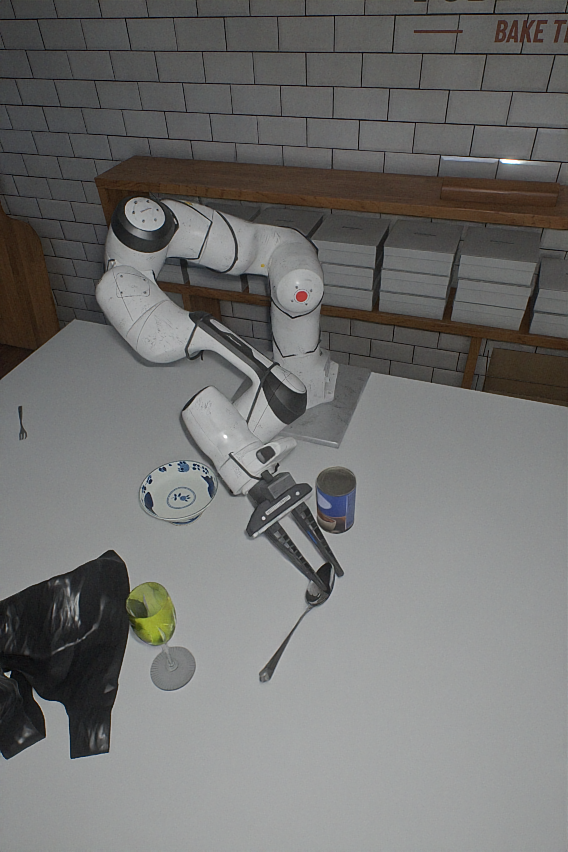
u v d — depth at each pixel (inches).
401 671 34.62
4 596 39.80
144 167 88.08
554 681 33.78
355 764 30.87
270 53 76.73
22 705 32.50
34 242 108.57
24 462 50.06
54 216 107.66
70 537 43.51
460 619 37.03
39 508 45.89
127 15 79.86
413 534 42.36
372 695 33.61
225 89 81.72
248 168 85.52
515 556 40.52
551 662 34.64
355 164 82.23
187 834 28.79
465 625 36.70
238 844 28.38
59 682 34.66
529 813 28.85
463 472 46.92
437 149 77.20
